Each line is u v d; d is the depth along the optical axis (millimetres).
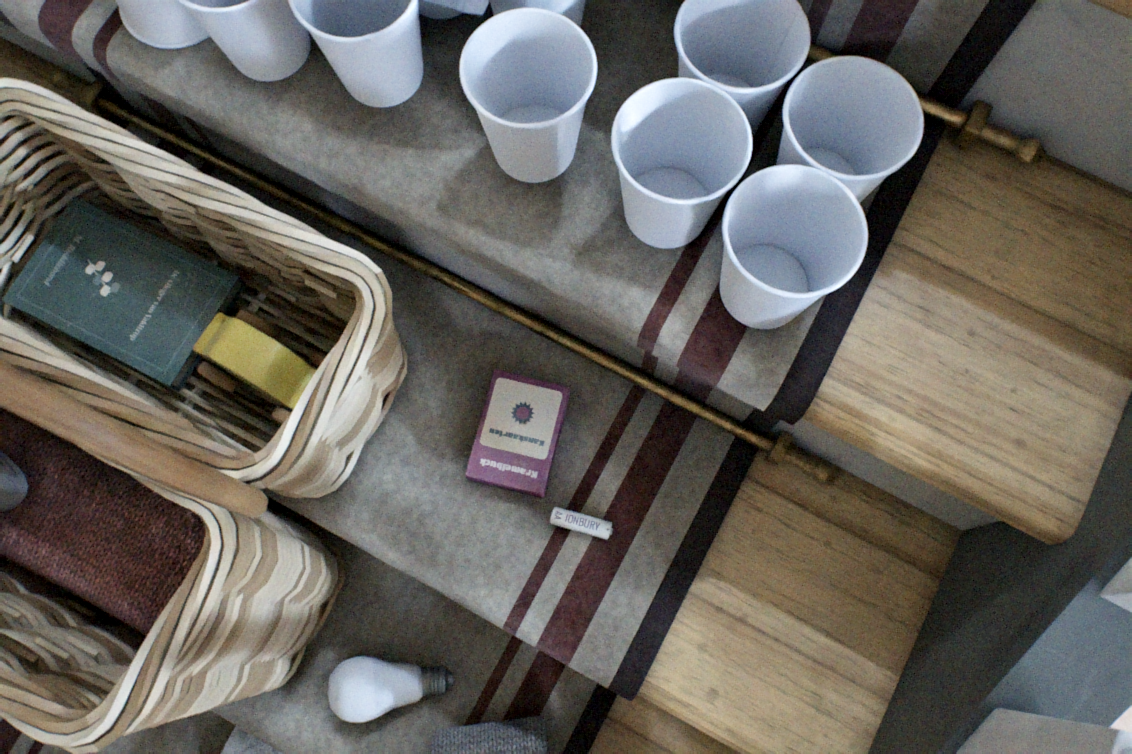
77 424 438
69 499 770
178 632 578
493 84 594
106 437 446
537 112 627
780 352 589
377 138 631
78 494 771
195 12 566
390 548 748
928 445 580
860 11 591
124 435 453
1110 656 516
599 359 777
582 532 742
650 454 768
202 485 510
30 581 816
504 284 754
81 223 782
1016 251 615
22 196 758
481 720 894
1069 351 596
